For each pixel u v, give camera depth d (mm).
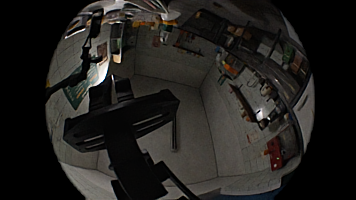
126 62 2069
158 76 3330
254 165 794
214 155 1937
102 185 312
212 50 2550
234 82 1863
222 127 2016
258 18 377
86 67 194
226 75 1828
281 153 286
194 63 2968
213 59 2820
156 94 93
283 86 384
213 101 2654
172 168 1462
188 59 2845
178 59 2835
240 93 1640
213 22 1700
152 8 171
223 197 979
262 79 720
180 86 3530
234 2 392
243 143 1263
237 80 1764
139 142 1625
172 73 3267
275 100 630
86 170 361
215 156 1909
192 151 1881
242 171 967
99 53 805
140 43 2237
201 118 2723
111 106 63
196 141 2108
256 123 1108
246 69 1481
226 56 1703
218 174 1514
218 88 2501
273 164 313
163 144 1796
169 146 1808
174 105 98
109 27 684
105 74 1220
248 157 1011
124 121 63
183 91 3366
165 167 55
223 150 1727
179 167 1518
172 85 3397
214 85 2736
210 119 2618
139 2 92
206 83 3286
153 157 1512
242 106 1356
